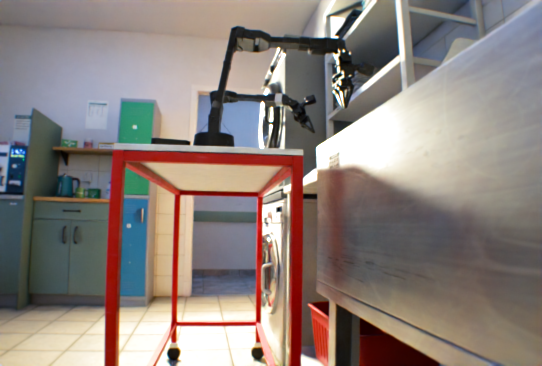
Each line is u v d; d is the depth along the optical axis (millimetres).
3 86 3226
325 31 1821
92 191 3134
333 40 1137
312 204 1757
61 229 2753
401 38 1083
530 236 288
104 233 2815
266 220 2159
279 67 1950
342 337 800
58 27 3388
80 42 3417
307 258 1721
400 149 510
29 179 2663
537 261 280
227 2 3052
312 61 1849
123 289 2816
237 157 858
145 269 2872
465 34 1248
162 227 3371
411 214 476
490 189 337
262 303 1970
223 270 4803
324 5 2893
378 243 565
